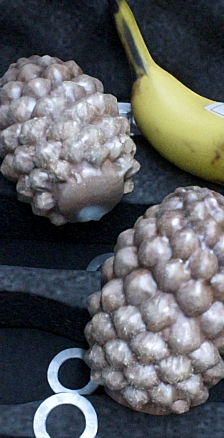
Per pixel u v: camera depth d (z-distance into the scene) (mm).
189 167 376
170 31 394
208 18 383
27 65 365
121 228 411
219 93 408
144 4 386
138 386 300
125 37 377
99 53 407
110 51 408
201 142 365
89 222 409
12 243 431
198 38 394
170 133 372
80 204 349
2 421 333
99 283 365
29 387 388
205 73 407
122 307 302
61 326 387
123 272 307
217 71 407
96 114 346
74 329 386
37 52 405
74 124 339
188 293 293
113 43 404
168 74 381
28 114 349
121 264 306
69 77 362
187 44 395
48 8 395
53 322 387
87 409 333
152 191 391
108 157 343
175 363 297
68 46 399
